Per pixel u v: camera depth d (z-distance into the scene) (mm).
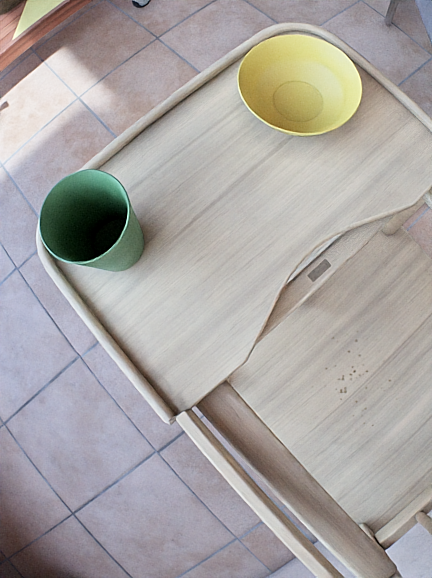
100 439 1149
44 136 1322
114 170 454
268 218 428
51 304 1226
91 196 389
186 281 427
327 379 588
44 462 1154
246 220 430
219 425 415
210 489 1097
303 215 425
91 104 1322
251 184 436
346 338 594
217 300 421
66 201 374
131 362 414
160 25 1351
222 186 439
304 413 583
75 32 1389
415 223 1151
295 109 440
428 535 679
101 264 361
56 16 1156
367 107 437
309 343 598
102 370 1180
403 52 1243
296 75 441
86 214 408
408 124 429
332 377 587
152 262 434
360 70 445
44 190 1288
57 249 357
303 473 399
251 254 424
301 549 338
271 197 431
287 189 431
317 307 605
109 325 428
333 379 587
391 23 1266
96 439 1150
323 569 329
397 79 1228
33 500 1138
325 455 570
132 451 1135
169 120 457
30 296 1237
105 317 430
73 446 1153
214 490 1095
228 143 446
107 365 1181
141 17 1367
